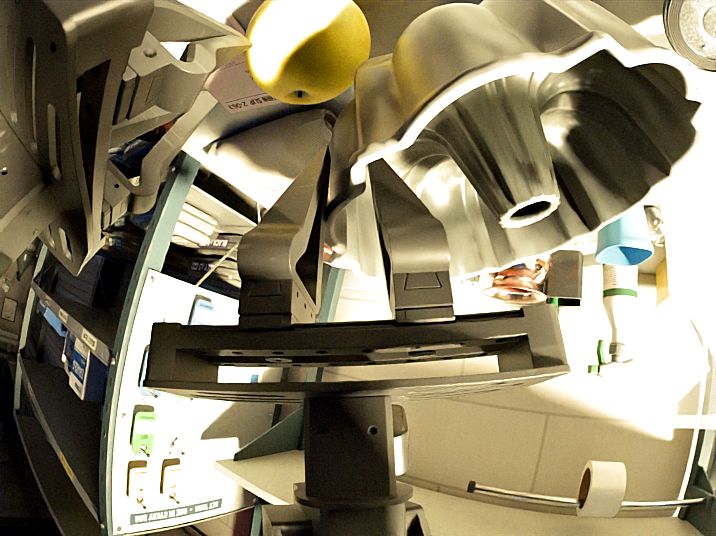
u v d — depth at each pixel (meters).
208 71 0.086
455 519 0.493
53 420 0.669
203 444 0.606
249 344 0.103
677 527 0.338
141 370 0.491
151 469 0.482
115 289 1.481
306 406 0.101
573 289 0.556
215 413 0.643
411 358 0.124
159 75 0.076
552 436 0.596
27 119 0.054
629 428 0.531
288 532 0.083
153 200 0.141
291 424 0.735
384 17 0.227
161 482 0.497
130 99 0.073
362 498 0.085
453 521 0.485
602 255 0.361
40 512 1.569
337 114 0.361
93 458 0.613
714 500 0.293
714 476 0.374
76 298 1.702
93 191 0.093
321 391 0.084
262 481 0.515
